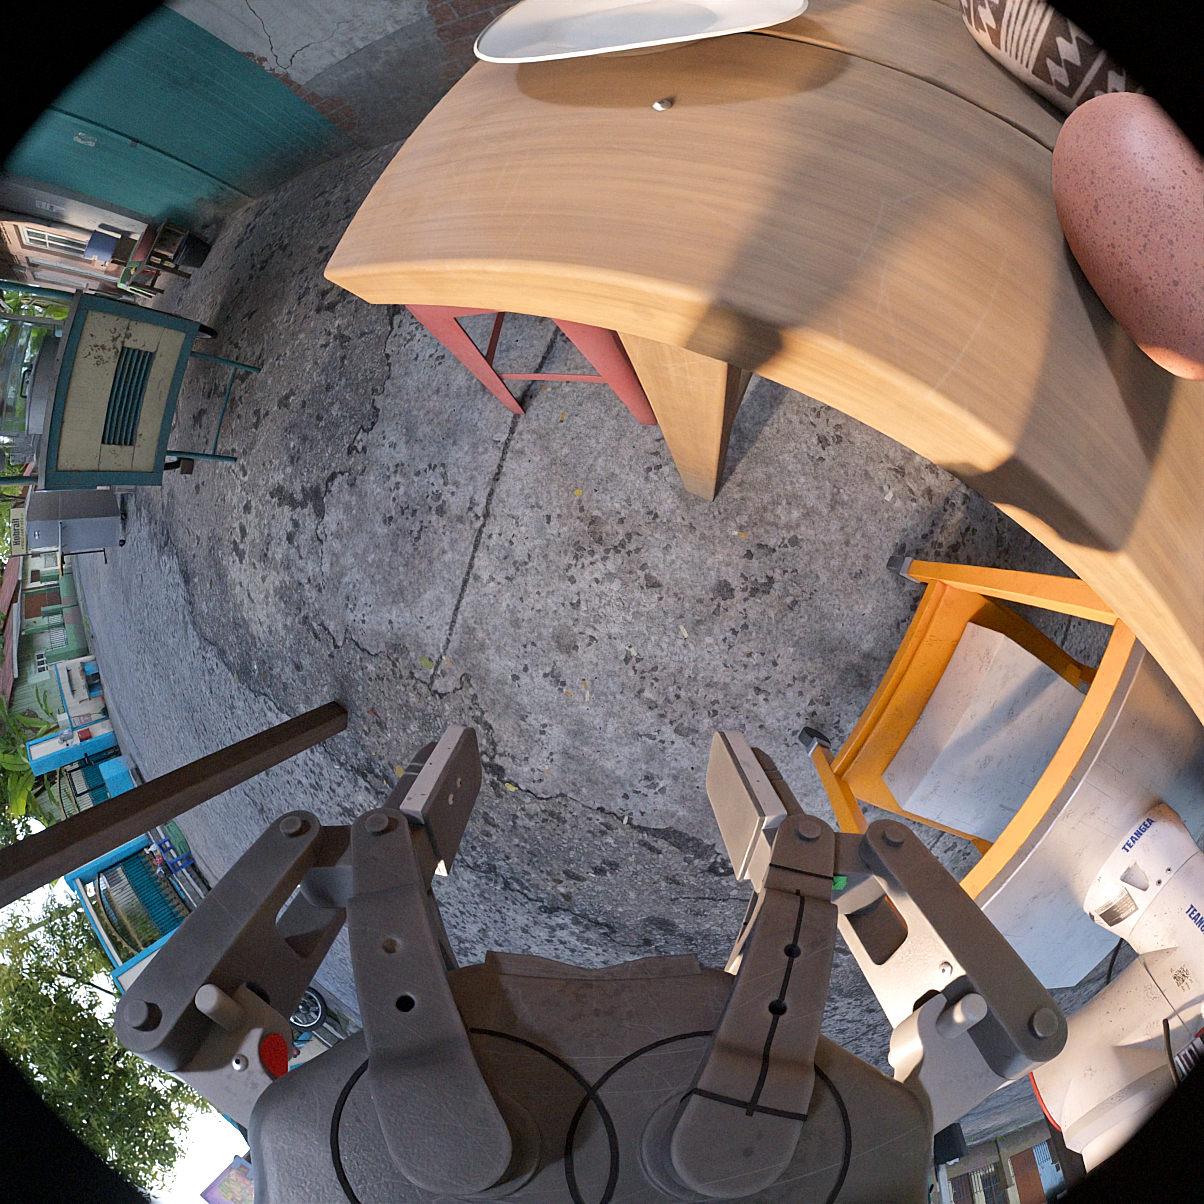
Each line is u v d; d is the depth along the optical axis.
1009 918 0.168
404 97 0.539
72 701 3.626
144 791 0.460
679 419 0.290
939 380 0.054
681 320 0.077
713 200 0.058
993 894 0.175
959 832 0.504
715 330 0.075
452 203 0.073
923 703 0.508
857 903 0.057
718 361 0.162
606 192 0.064
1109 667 0.152
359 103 0.520
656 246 0.064
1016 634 0.443
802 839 0.062
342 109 0.528
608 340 0.467
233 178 0.794
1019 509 0.066
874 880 0.055
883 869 0.052
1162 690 0.108
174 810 0.516
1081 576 0.065
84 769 3.478
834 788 0.548
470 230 0.073
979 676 0.401
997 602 0.461
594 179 0.063
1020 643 0.442
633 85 0.052
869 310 0.056
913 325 0.053
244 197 1.003
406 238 0.078
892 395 0.063
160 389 0.697
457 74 0.464
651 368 0.205
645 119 0.056
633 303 0.076
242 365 0.996
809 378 0.077
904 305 0.053
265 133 0.545
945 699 0.461
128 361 0.527
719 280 0.063
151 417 0.712
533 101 0.060
